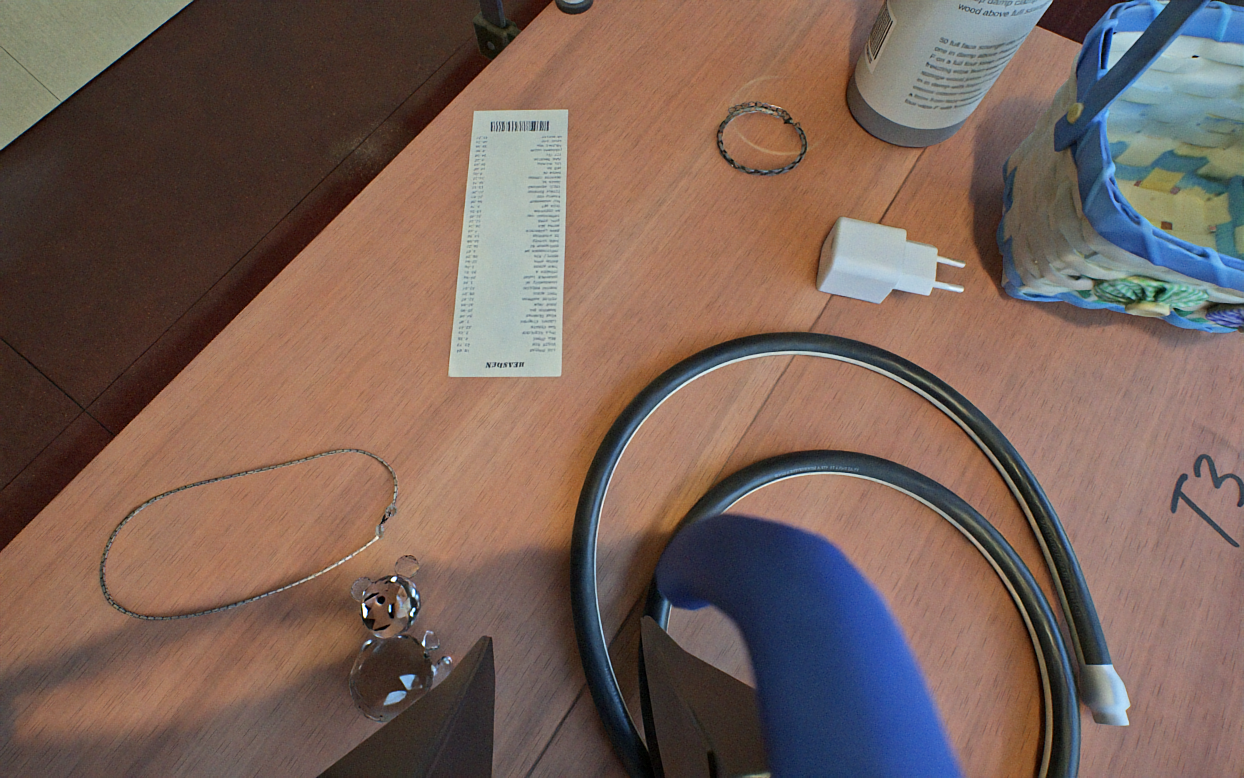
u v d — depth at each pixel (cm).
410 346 39.5
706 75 47.4
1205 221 41.2
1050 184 33.8
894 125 43.0
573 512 35.5
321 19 198.7
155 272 165.3
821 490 35.8
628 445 36.9
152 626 33.6
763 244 41.8
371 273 41.5
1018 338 39.0
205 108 185.8
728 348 37.6
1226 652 32.4
